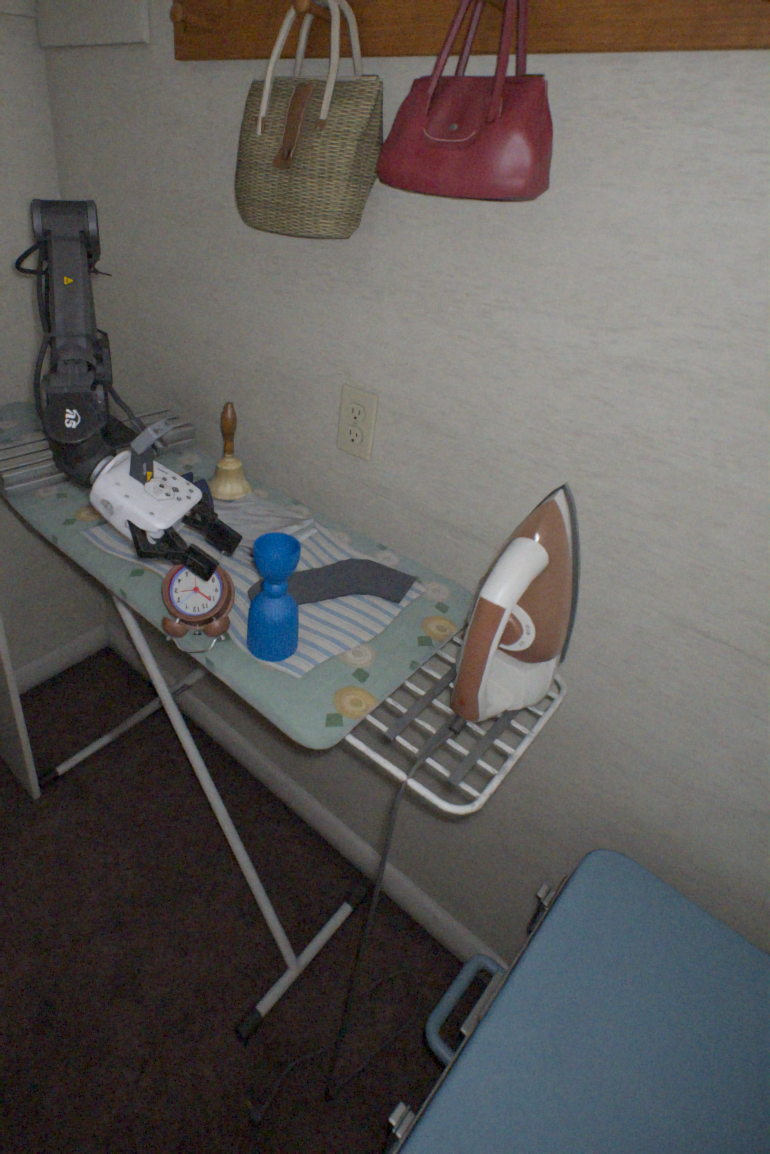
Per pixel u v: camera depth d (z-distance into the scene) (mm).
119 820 1544
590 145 687
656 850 924
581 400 783
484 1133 630
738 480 697
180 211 1161
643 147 655
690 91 615
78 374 790
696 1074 678
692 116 620
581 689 920
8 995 1230
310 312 1031
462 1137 627
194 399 1321
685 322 681
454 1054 761
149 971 1276
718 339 666
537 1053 687
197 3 957
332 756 1412
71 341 812
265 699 732
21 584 1730
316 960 1306
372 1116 1105
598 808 969
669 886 848
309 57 862
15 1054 1154
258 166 868
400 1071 1159
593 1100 656
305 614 857
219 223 1104
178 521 777
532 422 836
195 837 1516
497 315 820
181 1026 1201
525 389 827
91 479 768
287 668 770
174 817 1557
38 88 1297
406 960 1314
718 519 723
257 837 1523
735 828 831
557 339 779
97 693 1876
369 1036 1201
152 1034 1189
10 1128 1071
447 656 833
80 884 1412
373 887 1436
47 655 1884
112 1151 1053
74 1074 1134
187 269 1201
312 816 1530
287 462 1190
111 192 1280
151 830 1526
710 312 663
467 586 999
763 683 749
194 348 1265
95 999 1231
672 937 793
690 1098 661
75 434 700
